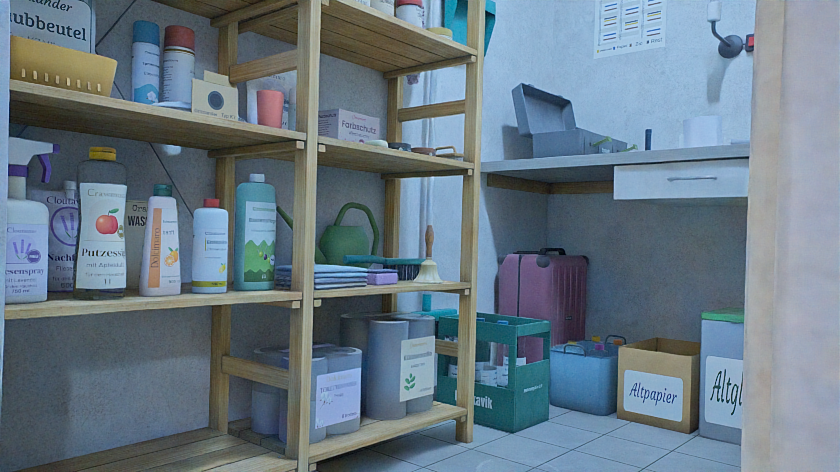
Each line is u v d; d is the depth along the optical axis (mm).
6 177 758
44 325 1353
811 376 68
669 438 1969
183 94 1437
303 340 1393
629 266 2639
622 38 2671
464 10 2342
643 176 2076
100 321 1437
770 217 95
